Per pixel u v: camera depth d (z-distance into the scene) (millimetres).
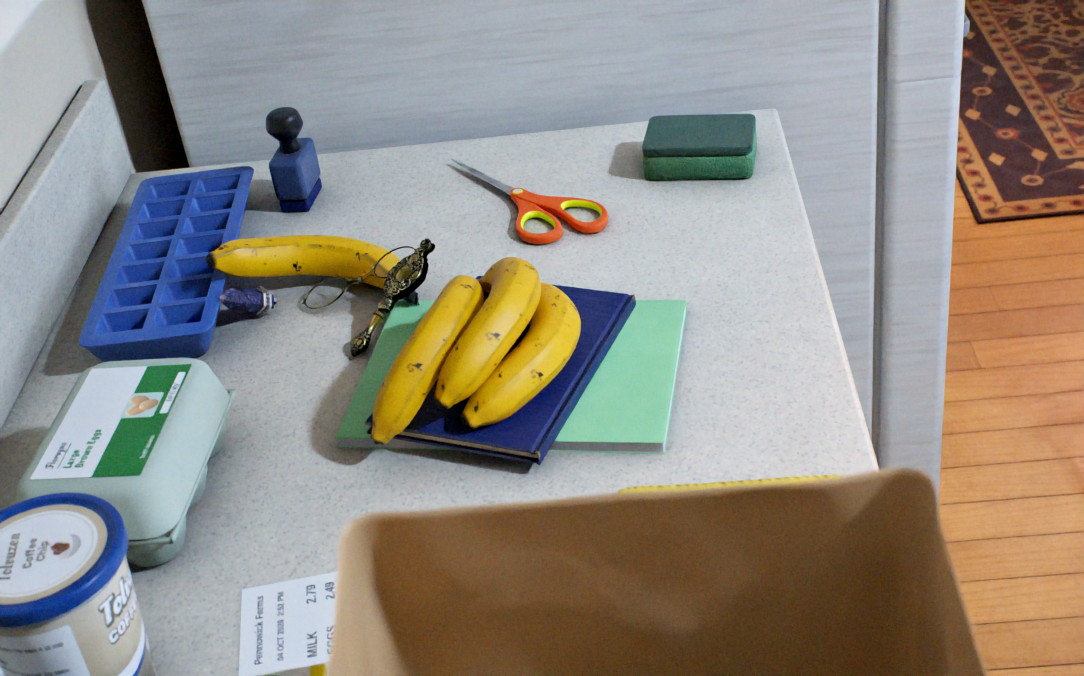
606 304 1076
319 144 1418
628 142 1328
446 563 490
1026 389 2411
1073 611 2003
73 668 775
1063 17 3572
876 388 1595
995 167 3011
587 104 1391
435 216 1257
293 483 977
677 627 507
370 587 497
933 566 460
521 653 517
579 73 1372
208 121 1405
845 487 470
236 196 1262
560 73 1373
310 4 1336
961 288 2675
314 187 1305
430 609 505
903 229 1466
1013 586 2054
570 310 1018
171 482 904
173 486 906
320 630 859
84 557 769
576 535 485
